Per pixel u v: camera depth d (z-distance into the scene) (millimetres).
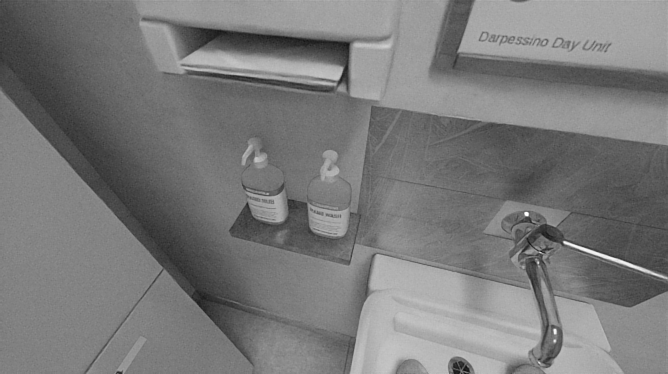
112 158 702
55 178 308
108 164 729
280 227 562
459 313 577
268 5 245
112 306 414
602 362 515
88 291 372
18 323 300
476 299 589
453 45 312
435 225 548
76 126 645
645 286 512
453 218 521
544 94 333
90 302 378
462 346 614
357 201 565
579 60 295
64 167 315
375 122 420
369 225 606
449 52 318
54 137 660
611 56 286
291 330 1323
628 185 383
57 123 657
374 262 655
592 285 549
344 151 480
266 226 564
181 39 310
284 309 1202
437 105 378
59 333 345
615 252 474
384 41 245
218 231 835
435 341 636
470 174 440
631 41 273
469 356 633
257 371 1205
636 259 472
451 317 593
